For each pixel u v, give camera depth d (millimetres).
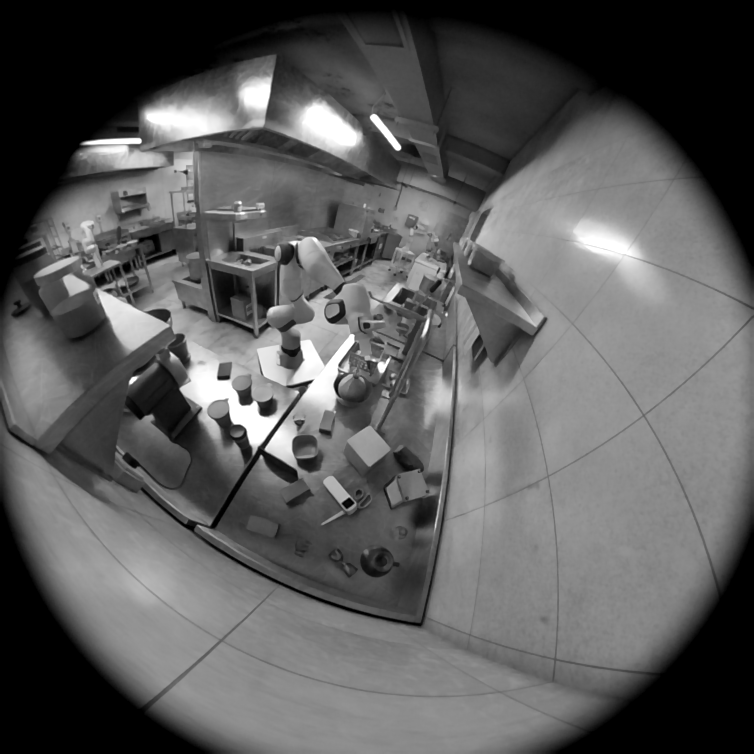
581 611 141
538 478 348
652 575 92
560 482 292
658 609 66
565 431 327
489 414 651
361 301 664
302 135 995
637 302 212
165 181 2265
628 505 161
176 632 72
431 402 1171
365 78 788
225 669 66
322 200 2889
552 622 164
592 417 274
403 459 856
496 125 1011
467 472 633
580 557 190
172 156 1738
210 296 1977
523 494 368
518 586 256
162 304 2194
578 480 258
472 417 766
